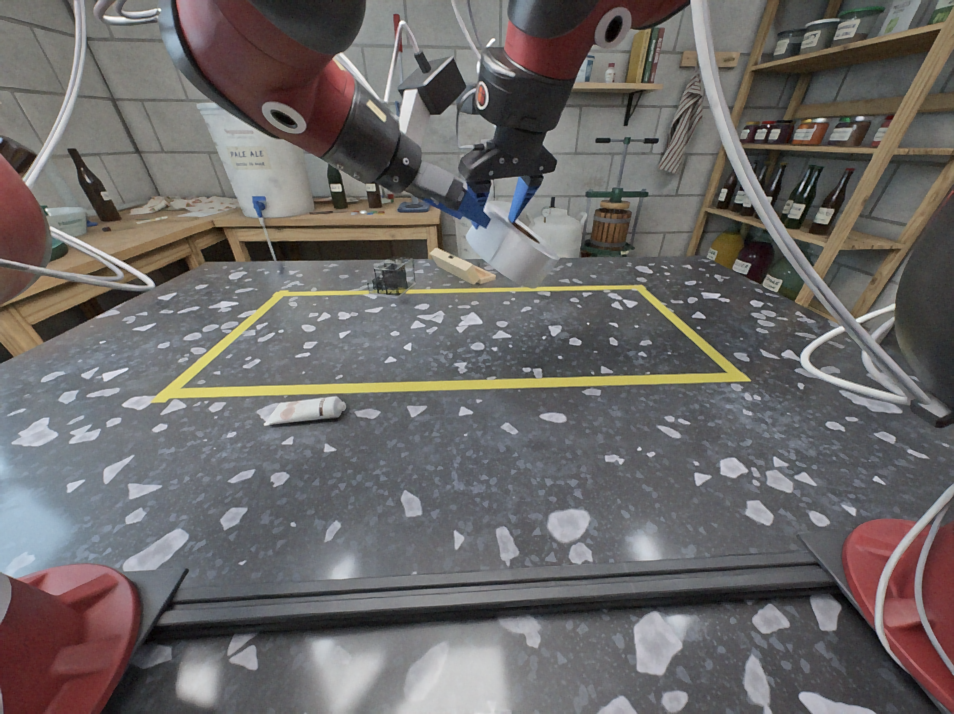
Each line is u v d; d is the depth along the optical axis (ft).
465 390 2.067
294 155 4.769
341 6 0.661
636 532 1.333
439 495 1.464
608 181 6.744
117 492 1.468
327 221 4.927
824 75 5.739
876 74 5.028
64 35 4.863
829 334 0.885
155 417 1.856
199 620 1.002
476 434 1.764
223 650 1.022
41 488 1.482
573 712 0.916
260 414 1.880
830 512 1.408
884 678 0.977
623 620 1.090
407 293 3.322
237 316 2.884
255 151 4.428
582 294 3.325
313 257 7.110
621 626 1.077
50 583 1.035
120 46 5.194
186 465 1.589
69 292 3.116
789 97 6.191
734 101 6.163
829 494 1.479
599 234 6.326
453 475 1.551
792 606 1.125
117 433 1.756
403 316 2.902
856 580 1.054
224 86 0.861
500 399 1.998
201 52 0.791
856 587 1.043
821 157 5.843
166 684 0.958
